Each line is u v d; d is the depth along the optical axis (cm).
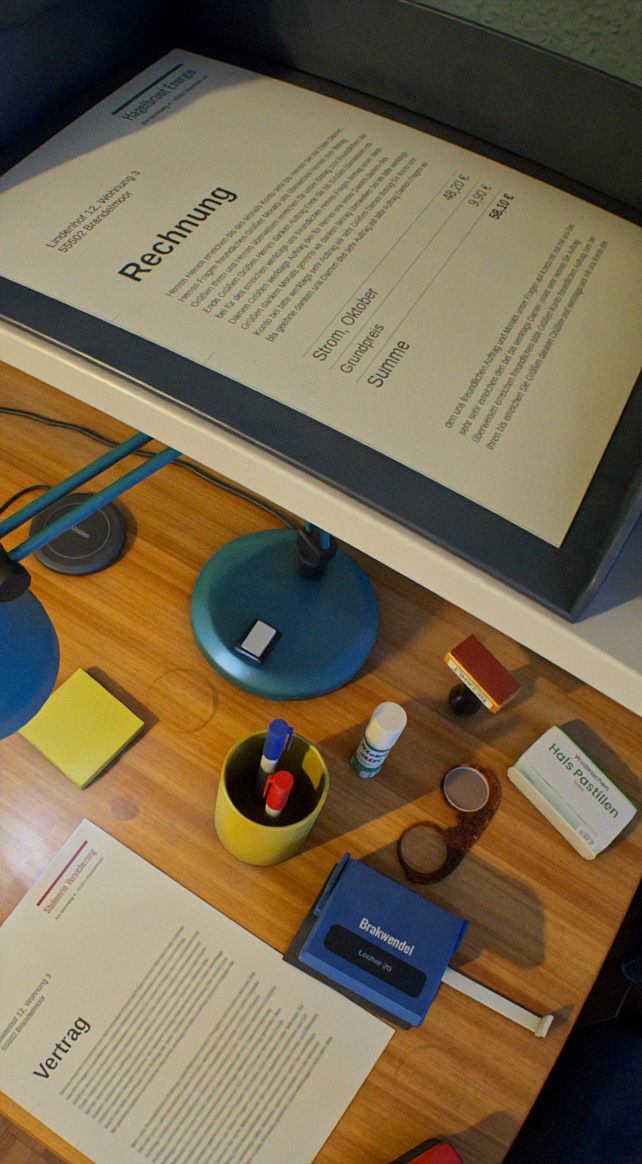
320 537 75.7
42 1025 67.8
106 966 69.8
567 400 33.8
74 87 42.9
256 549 83.1
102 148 41.2
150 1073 66.2
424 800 75.4
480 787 75.8
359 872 67.1
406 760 76.9
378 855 73.4
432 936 64.0
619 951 105.1
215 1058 66.6
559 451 32.7
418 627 82.5
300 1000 68.4
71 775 75.7
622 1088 92.1
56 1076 66.1
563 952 69.5
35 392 95.2
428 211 39.0
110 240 37.9
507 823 74.3
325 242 37.8
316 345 35.0
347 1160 63.1
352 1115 64.6
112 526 86.3
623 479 32.3
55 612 83.5
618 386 34.2
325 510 33.0
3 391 95.4
